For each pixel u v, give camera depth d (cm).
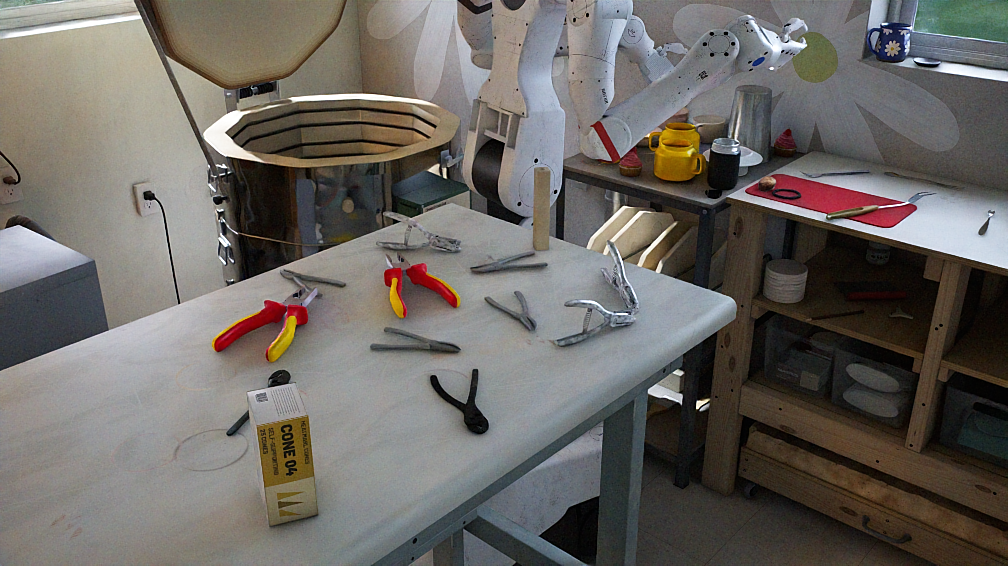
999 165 249.4
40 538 105.9
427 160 263.9
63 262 166.5
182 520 108.5
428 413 128.0
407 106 304.8
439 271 168.6
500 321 151.7
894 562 256.8
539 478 233.7
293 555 103.3
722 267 274.9
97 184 329.6
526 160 214.5
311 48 309.6
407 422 126.1
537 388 133.7
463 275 167.1
